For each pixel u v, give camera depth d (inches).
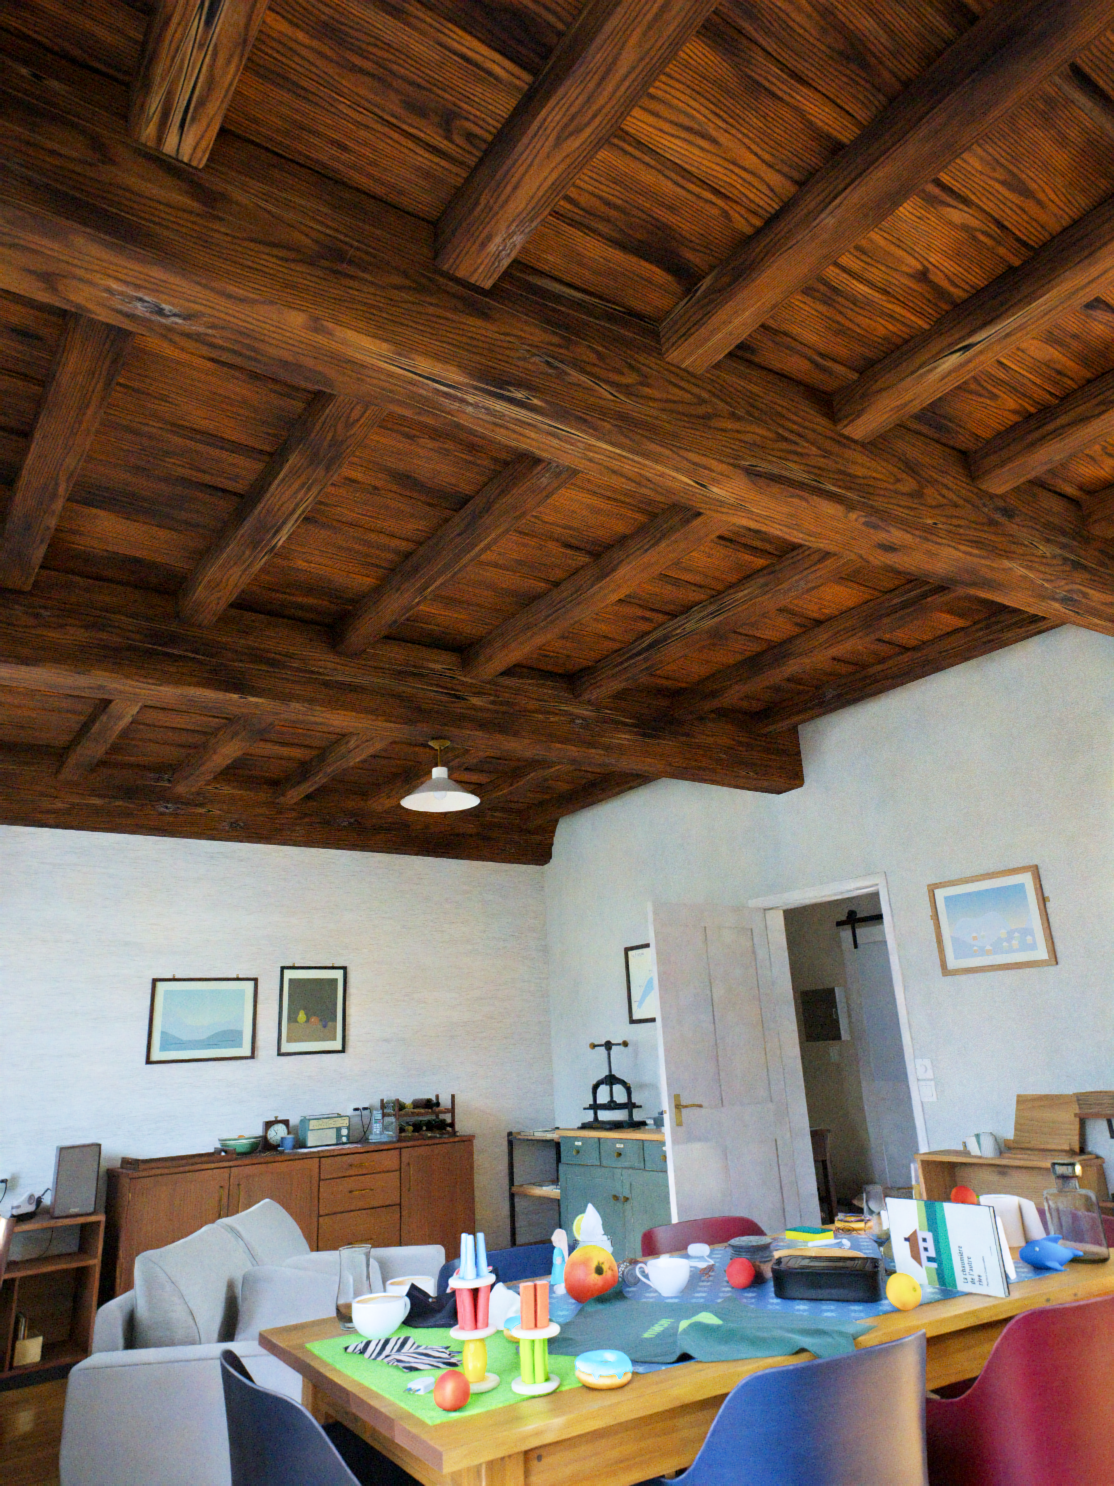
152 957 231.17
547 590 156.49
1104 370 112.57
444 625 166.89
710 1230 118.13
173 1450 98.88
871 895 292.67
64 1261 194.81
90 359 95.36
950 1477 76.53
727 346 97.65
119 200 71.55
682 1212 190.89
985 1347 82.02
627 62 69.74
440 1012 268.99
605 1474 62.65
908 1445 66.47
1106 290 100.66
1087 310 102.40
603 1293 84.95
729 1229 119.01
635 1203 218.76
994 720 186.13
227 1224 132.31
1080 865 169.80
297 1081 242.32
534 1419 60.13
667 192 86.09
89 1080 217.28
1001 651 186.87
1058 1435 73.00
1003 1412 74.04
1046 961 171.50
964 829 188.15
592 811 284.94
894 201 82.38
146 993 228.37
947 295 99.81
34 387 105.11
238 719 199.87
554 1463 61.18
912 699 201.37
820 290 98.04
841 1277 83.66
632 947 261.14
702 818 247.01
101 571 143.73
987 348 100.06
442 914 277.48
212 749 211.76
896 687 194.07
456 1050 268.66
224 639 153.05
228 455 118.65
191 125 72.62
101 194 70.93
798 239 85.66
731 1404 62.50
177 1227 202.40
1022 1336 74.02
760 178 85.32
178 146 74.16
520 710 181.72
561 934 289.39
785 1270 85.32
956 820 189.75
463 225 82.38
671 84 76.86
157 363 103.16
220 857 246.39
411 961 268.18
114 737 197.96
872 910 291.71
